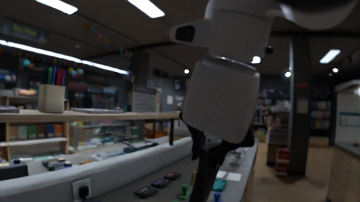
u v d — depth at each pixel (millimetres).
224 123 236
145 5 2696
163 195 742
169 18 3173
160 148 1195
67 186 531
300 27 2908
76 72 7279
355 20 2144
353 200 1249
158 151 1108
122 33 3912
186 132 2014
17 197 363
